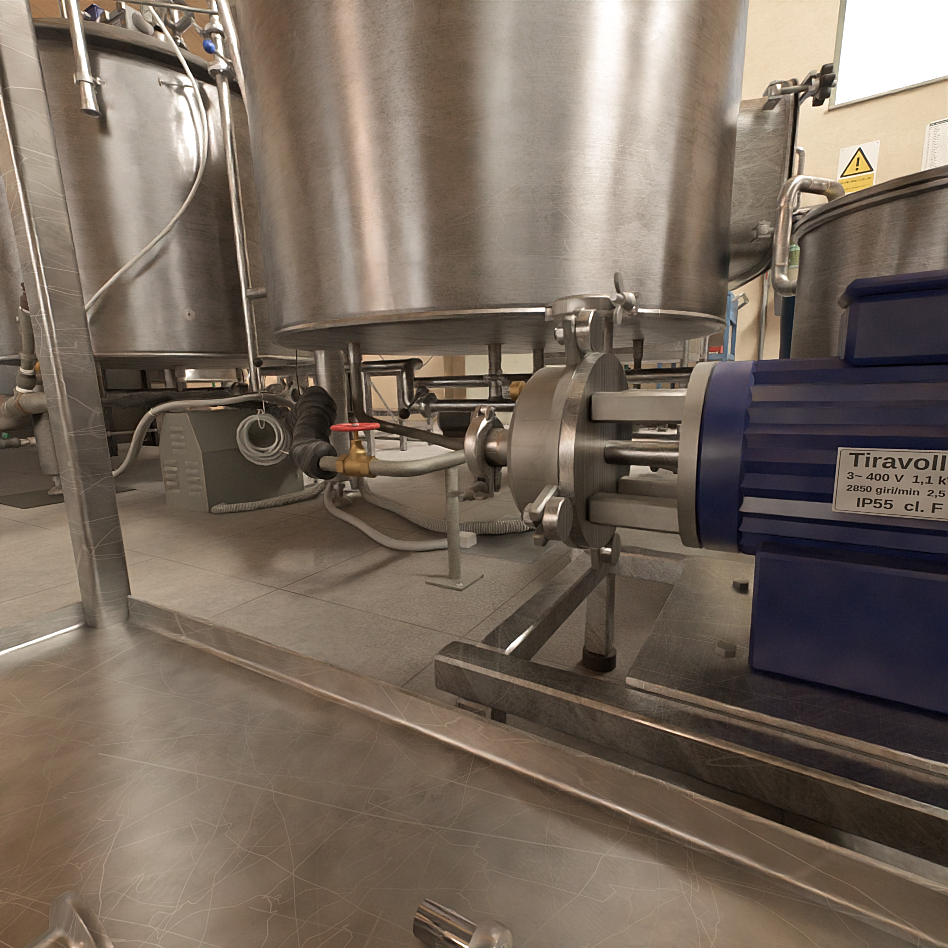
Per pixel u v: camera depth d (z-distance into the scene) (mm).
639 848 230
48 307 408
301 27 887
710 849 227
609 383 459
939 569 306
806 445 331
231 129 1679
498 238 848
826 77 972
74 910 146
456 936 184
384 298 902
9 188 398
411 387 1608
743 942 192
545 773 267
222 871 225
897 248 572
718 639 397
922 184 544
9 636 421
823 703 319
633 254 896
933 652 303
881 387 322
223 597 921
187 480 1568
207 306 1779
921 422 306
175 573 1049
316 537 1270
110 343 1681
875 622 315
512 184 834
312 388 1219
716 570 538
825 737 295
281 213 1014
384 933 198
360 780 272
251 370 1807
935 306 312
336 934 198
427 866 223
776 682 341
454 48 804
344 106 869
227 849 235
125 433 3012
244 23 1027
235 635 392
